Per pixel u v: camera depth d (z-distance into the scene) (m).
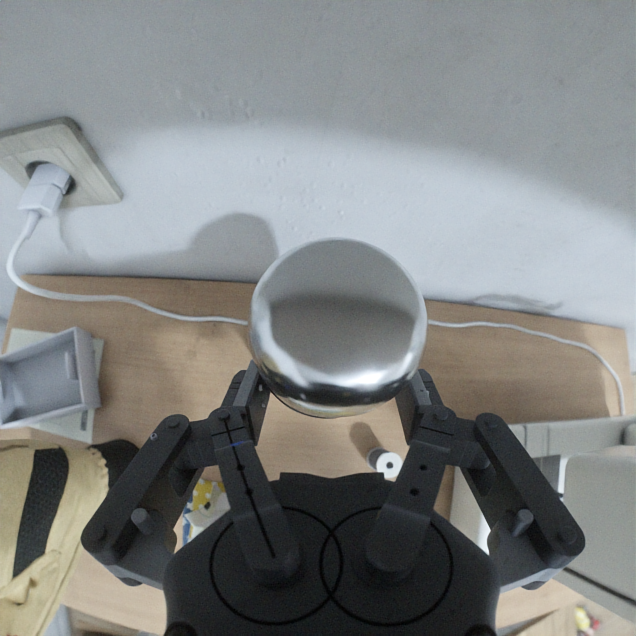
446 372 0.344
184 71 0.104
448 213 0.201
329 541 0.066
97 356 0.317
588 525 0.138
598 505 0.135
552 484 0.245
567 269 0.246
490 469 0.100
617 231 0.172
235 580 0.056
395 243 0.251
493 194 0.172
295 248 0.100
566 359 0.361
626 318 0.345
